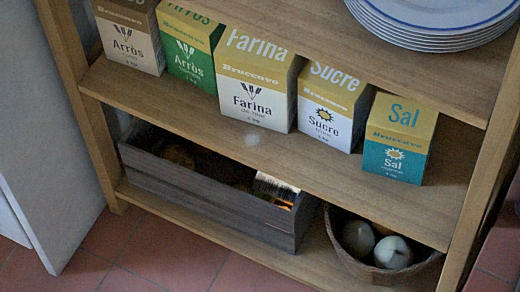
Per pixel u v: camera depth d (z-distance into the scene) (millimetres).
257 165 1562
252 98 1530
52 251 1941
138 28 1545
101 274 2017
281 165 1558
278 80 1459
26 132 1655
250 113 1571
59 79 1685
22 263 2036
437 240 1485
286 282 1995
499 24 1184
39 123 1683
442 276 1563
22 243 1924
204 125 1600
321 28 1242
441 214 1506
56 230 1919
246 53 1460
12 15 1473
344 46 1227
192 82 1632
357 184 1537
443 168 1546
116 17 1545
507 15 1173
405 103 1442
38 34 1563
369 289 1854
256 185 1812
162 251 2039
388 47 1224
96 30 1736
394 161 1491
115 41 1610
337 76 1458
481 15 1176
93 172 1968
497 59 1210
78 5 1642
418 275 1834
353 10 1218
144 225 2070
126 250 2042
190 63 1582
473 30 1163
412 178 1517
